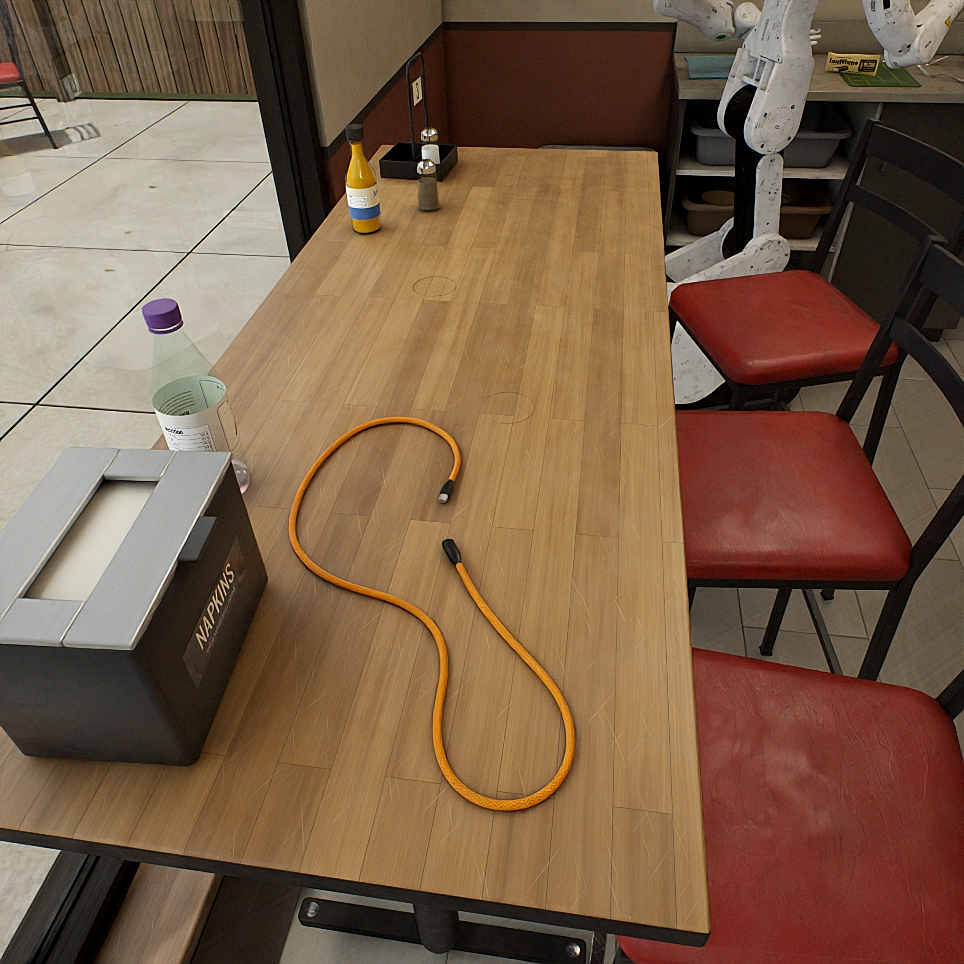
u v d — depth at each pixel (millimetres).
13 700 526
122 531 567
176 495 577
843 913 748
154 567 522
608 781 561
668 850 522
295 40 1617
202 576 570
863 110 2575
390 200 1429
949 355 2895
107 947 1156
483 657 646
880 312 2853
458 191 1456
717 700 931
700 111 2867
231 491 618
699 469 1259
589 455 846
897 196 2578
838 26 2691
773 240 2377
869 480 1239
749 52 2137
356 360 1007
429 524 770
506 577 713
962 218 1390
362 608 689
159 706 519
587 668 635
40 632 481
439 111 2944
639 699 612
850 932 737
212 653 592
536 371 977
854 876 772
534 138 3109
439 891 507
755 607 2003
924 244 1169
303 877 522
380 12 2118
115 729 542
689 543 1141
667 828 534
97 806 555
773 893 763
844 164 2669
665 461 836
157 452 618
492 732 593
